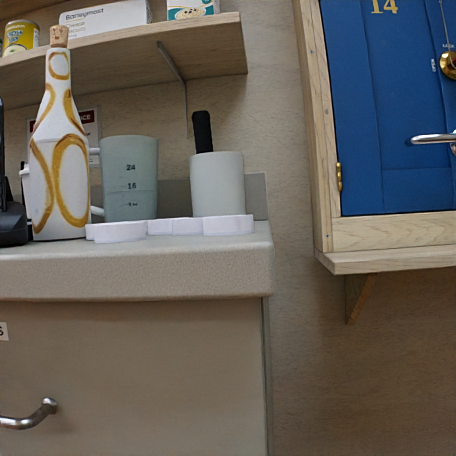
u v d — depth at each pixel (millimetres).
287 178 769
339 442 775
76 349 293
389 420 760
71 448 299
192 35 574
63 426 298
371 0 615
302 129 762
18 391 303
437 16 594
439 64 595
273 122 768
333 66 624
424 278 742
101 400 292
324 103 629
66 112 435
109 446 294
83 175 445
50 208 420
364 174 625
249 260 233
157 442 288
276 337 784
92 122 810
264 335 293
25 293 253
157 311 283
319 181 635
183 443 285
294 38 755
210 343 279
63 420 298
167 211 783
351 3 614
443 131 611
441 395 743
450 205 608
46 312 295
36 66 618
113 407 291
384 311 754
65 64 444
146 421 288
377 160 621
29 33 661
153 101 797
